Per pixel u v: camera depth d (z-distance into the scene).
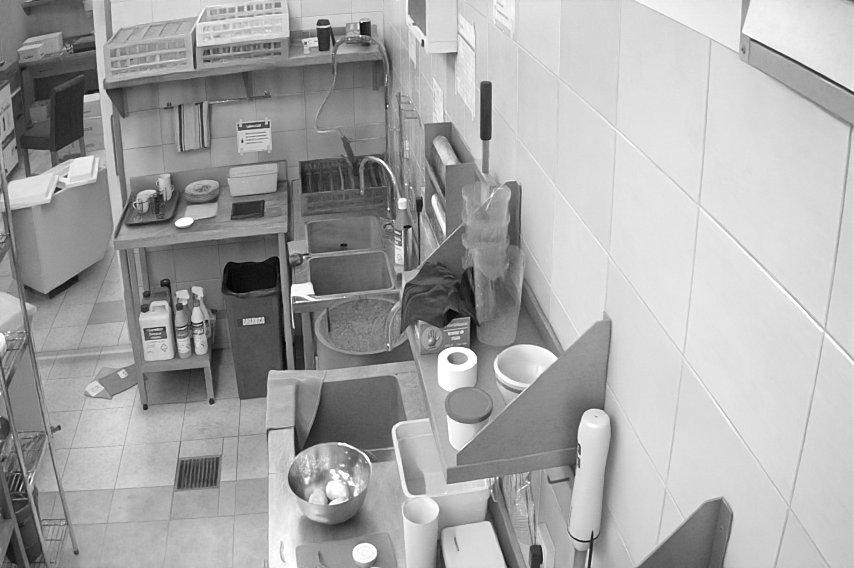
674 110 1.055
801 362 0.779
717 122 0.937
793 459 0.797
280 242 4.288
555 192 1.627
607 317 1.356
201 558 3.506
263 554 3.545
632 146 1.214
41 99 9.343
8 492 2.818
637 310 1.237
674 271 1.093
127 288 4.218
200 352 4.479
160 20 4.332
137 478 3.964
